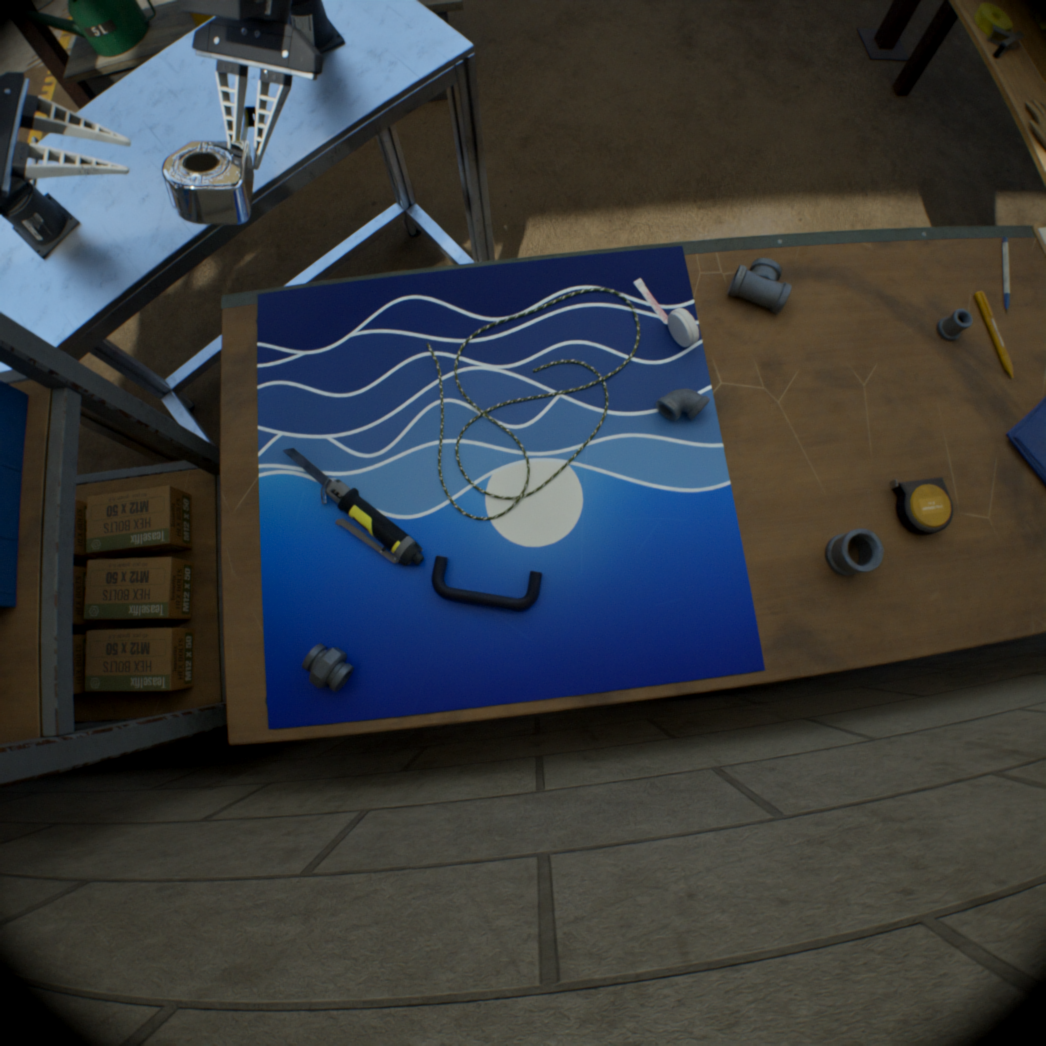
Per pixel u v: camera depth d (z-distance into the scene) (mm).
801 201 1836
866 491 798
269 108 894
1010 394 828
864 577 774
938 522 754
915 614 763
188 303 1770
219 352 1592
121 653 902
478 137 1109
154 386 1517
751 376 833
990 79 1972
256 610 768
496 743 1055
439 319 851
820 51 1979
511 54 1967
